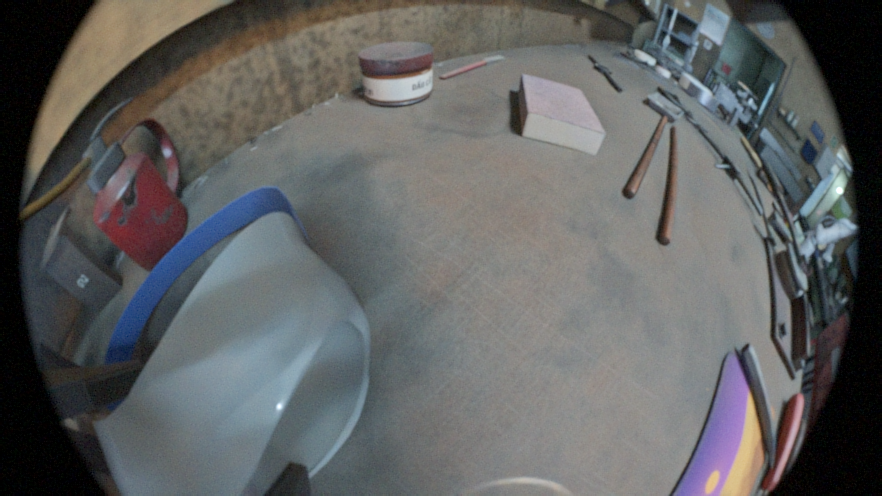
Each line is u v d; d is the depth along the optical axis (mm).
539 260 140
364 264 135
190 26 92
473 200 162
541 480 76
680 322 115
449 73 271
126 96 78
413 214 155
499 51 368
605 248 146
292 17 162
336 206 157
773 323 94
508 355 111
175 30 73
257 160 186
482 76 285
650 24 1172
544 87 222
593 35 621
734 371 85
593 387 100
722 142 322
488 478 78
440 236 147
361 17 212
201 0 72
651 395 93
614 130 236
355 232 147
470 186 169
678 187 191
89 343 66
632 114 275
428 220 153
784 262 111
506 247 144
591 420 91
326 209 156
